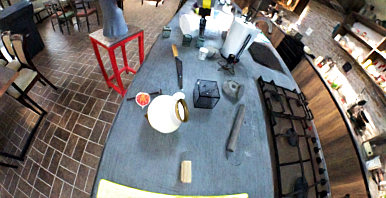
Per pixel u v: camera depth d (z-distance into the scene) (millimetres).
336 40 1254
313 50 2032
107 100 1324
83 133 1004
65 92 1186
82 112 1132
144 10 3324
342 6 881
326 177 360
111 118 1212
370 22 568
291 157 410
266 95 612
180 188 292
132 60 1825
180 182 304
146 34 2381
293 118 540
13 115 657
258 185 328
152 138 368
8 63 606
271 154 407
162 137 378
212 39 859
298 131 512
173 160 341
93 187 221
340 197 576
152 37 2346
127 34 905
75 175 724
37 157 615
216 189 307
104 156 289
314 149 455
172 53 648
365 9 595
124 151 318
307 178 350
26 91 646
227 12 1547
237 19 583
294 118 542
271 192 313
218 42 851
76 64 1504
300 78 1918
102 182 238
